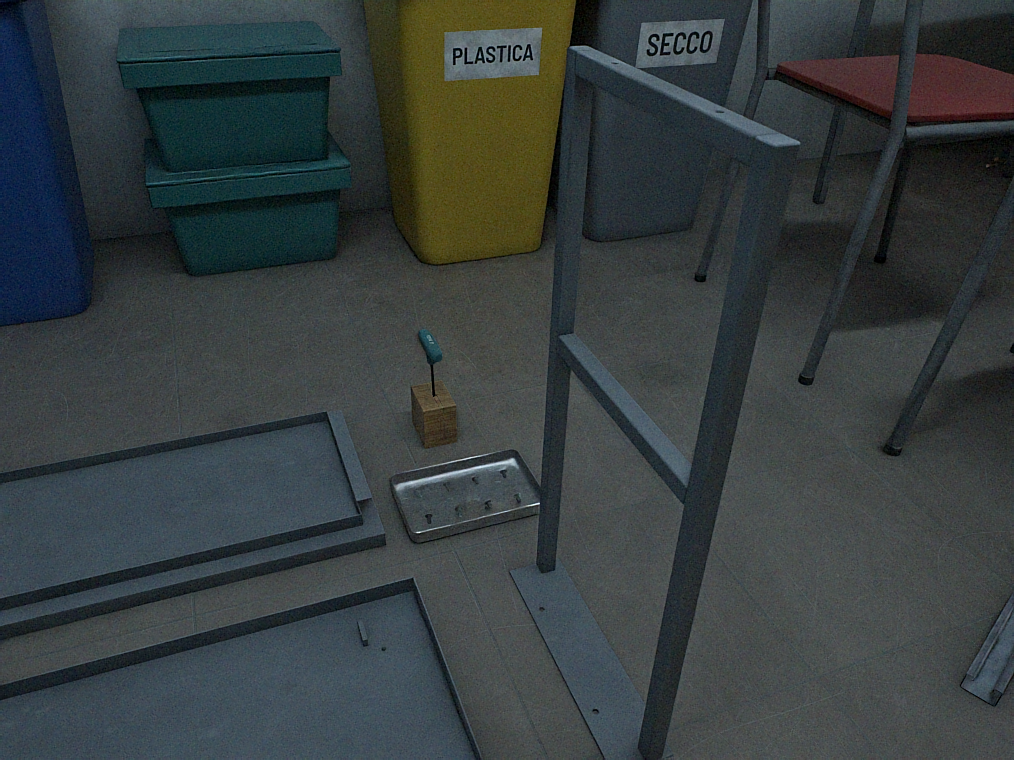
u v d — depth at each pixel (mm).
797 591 1026
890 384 1436
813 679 916
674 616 702
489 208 1766
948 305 1697
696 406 1366
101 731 829
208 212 1651
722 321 553
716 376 572
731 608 1000
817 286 1760
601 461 1237
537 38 1580
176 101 1523
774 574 1049
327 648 921
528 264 1823
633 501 1162
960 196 2254
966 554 1087
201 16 1723
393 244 1900
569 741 846
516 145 1701
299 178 1660
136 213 1887
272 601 994
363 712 854
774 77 1536
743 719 872
